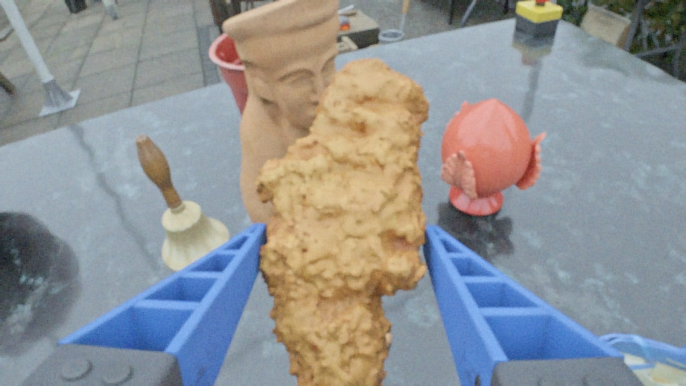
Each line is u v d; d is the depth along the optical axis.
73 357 0.058
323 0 0.152
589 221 0.447
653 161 0.511
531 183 0.426
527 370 0.056
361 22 2.003
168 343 0.077
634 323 0.351
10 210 0.556
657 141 0.541
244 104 0.513
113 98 2.601
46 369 0.055
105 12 4.267
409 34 2.901
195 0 4.122
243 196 0.212
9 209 0.558
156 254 0.470
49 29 4.113
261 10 0.152
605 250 0.416
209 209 0.519
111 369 0.055
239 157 0.595
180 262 0.444
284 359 0.363
